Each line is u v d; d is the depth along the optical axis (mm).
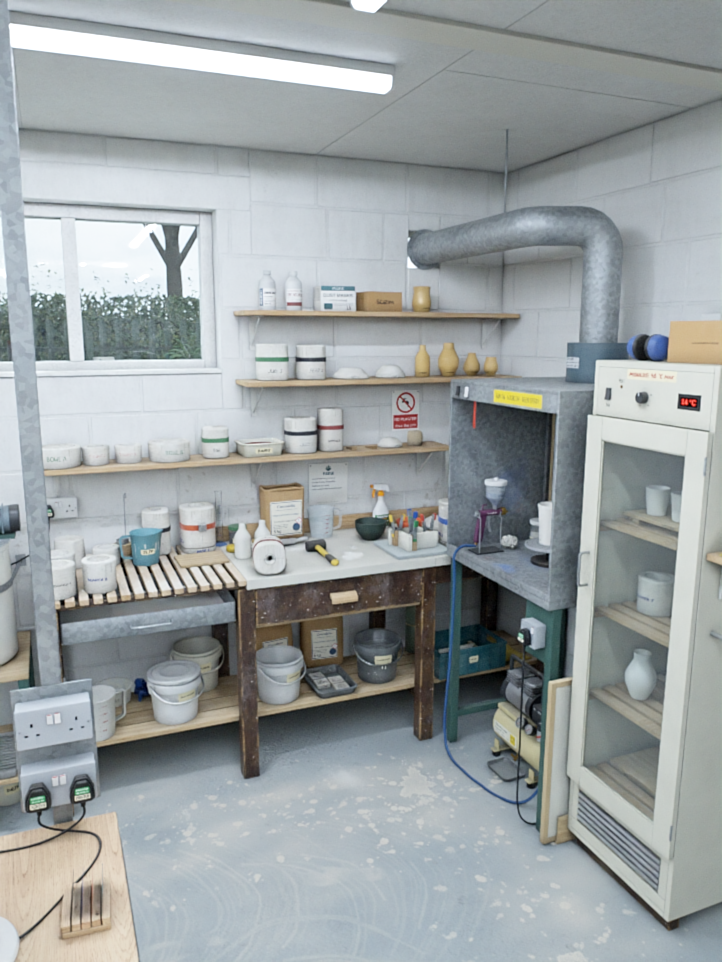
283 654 3382
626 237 3013
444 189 3634
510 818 2869
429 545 3347
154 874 2565
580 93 2499
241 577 2987
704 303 2684
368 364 3648
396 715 3650
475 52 2140
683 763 2174
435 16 1896
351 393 3642
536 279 3584
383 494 3712
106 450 3122
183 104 2629
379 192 3515
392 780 3116
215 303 3406
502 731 3233
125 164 3087
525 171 3601
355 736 3458
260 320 3413
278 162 3318
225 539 3509
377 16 1866
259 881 2535
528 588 2701
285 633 3471
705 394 2006
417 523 3259
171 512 3419
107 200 3086
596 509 2419
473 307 3807
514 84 2412
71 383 3160
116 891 1436
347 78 2199
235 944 2269
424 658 3346
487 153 3339
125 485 3318
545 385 2730
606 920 2363
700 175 2654
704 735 2186
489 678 4044
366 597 3181
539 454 3336
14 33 1868
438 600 4042
